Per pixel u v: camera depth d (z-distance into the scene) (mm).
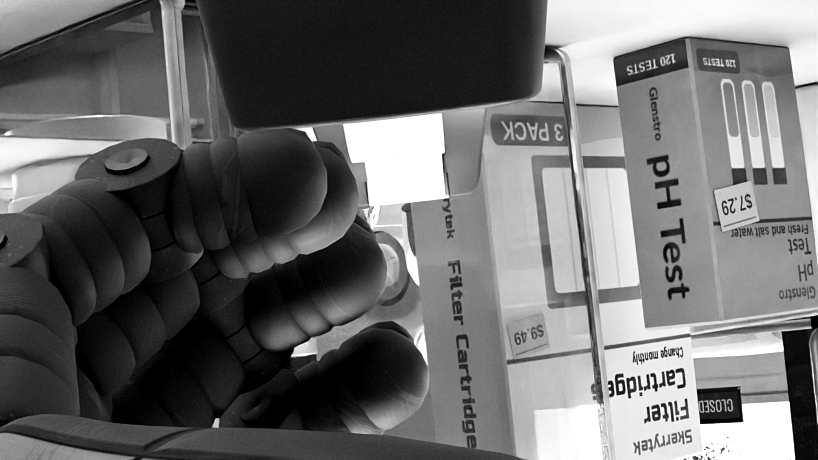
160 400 179
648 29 501
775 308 534
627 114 544
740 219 526
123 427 107
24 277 136
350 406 191
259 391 197
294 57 215
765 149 543
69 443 104
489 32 215
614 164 679
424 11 214
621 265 672
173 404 179
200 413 182
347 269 185
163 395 179
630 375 667
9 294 132
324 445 96
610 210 672
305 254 186
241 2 214
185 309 171
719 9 477
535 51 218
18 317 129
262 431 101
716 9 476
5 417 115
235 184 152
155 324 168
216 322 185
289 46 215
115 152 157
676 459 685
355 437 98
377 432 195
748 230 529
